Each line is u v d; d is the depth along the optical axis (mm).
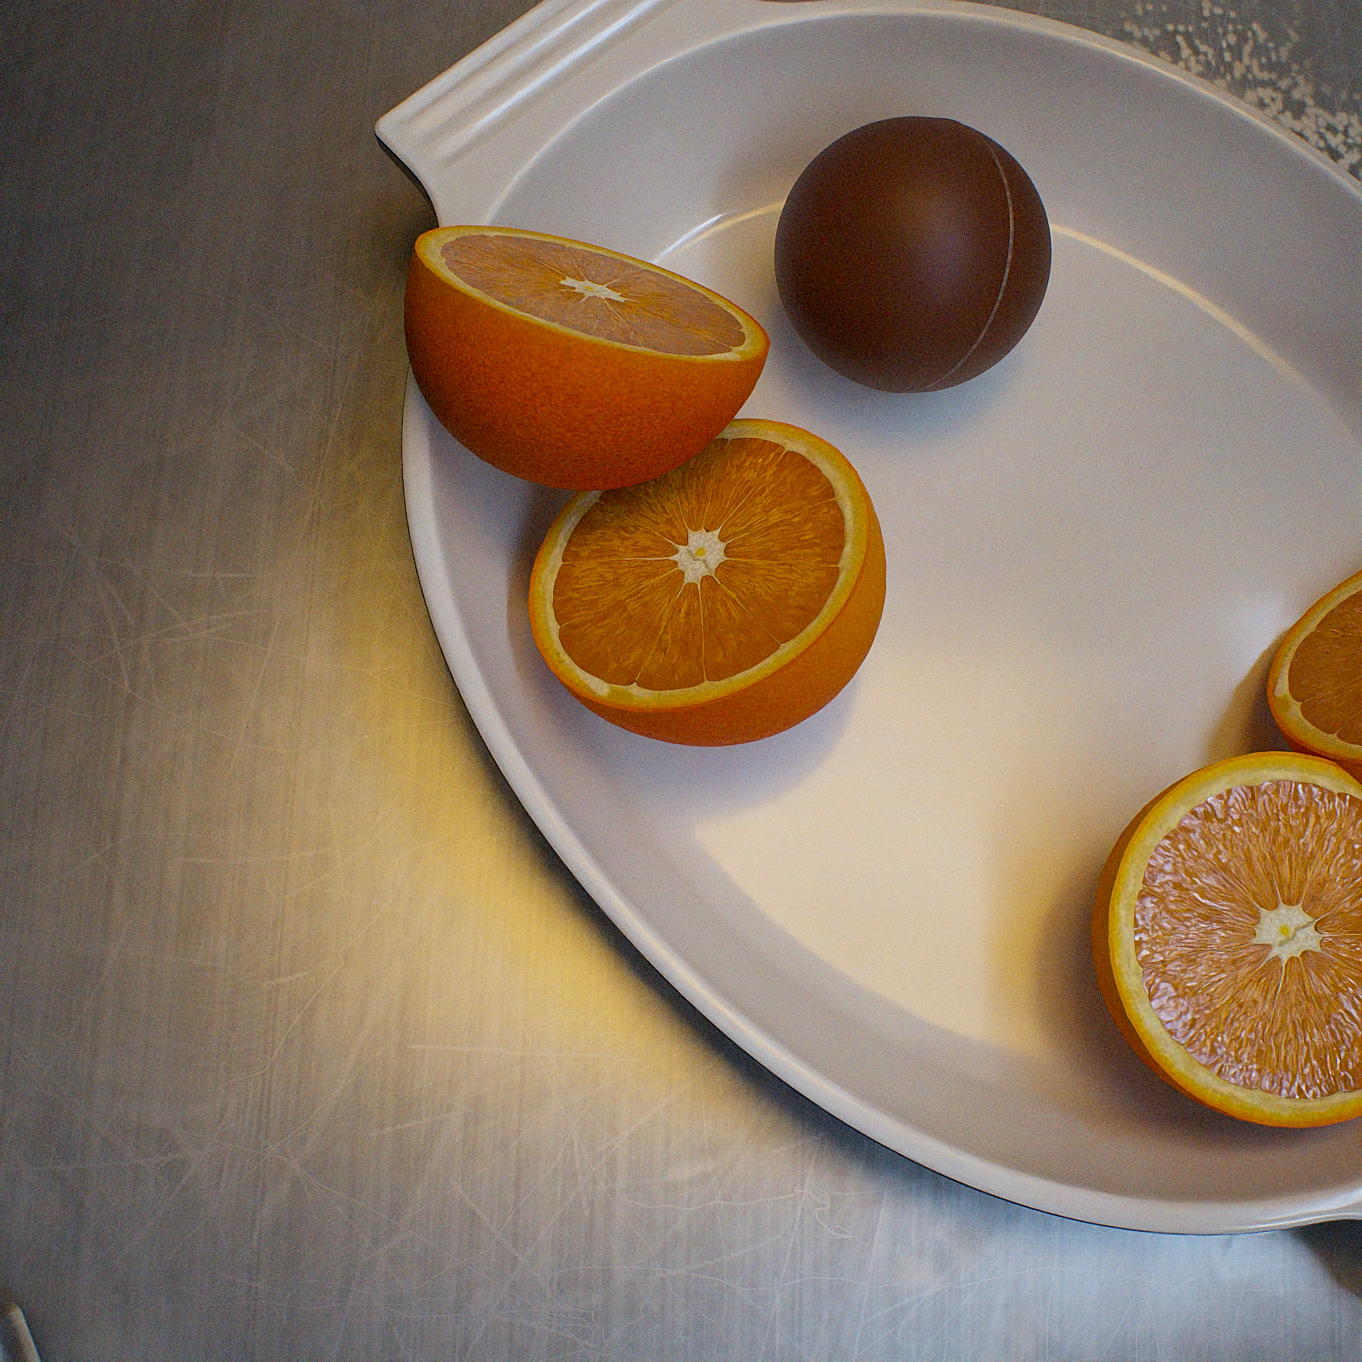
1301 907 326
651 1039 369
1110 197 407
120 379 417
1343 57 437
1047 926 367
